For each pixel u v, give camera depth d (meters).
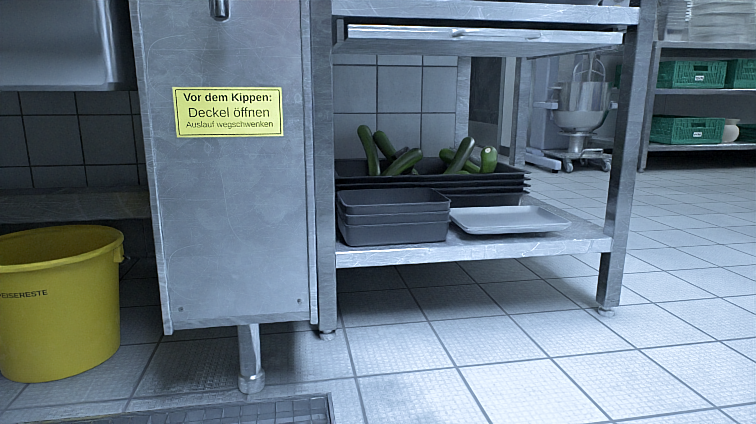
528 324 1.133
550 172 3.290
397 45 1.071
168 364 0.962
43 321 0.865
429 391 0.878
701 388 0.887
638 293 1.309
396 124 1.634
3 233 1.497
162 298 0.741
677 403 0.844
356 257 1.023
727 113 4.129
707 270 1.480
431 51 1.226
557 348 1.026
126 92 1.468
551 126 3.581
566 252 1.109
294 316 0.800
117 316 1.001
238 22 0.676
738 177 3.121
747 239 1.795
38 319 0.861
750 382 0.906
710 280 1.400
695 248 1.689
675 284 1.371
